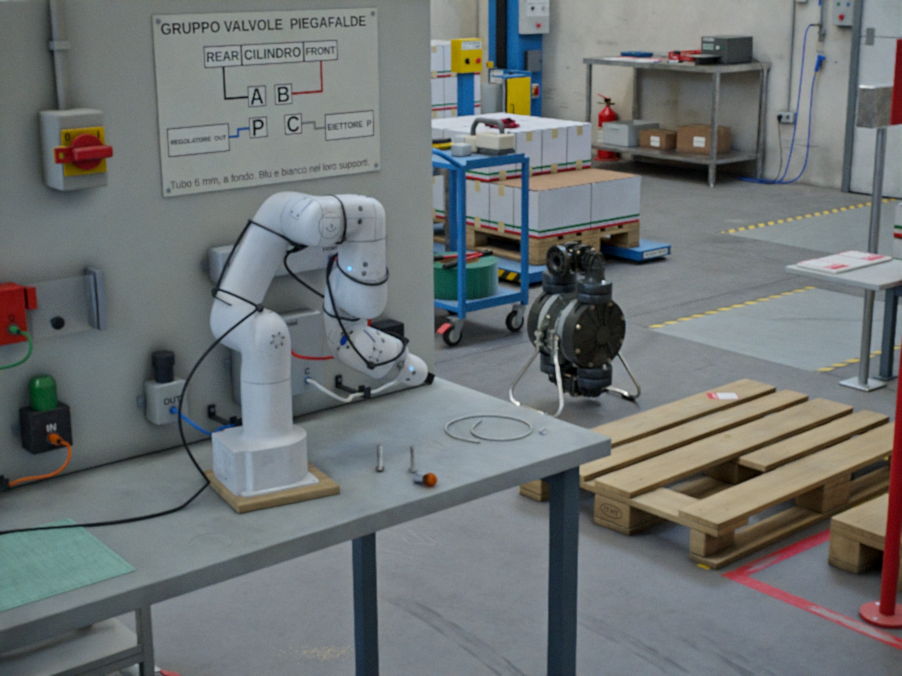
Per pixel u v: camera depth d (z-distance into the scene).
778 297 7.113
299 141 2.506
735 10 10.842
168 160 2.345
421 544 4.143
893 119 3.269
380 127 2.620
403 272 2.726
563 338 5.210
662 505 4.105
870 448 4.504
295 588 3.859
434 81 11.347
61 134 2.139
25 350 2.250
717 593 3.811
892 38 9.749
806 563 3.996
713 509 4.016
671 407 4.928
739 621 3.650
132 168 2.308
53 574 1.960
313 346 2.565
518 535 4.203
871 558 3.948
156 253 2.368
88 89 2.230
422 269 2.756
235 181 2.437
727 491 4.150
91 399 2.344
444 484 2.289
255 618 3.685
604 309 5.227
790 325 6.572
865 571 3.941
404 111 2.649
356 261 2.269
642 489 4.189
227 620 3.675
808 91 10.455
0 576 1.955
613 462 4.395
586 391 5.315
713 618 3.667
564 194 7.499
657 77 11.573
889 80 9.824
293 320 2.524
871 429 4.751
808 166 10.572
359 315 2.299
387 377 2.353
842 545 3.938
